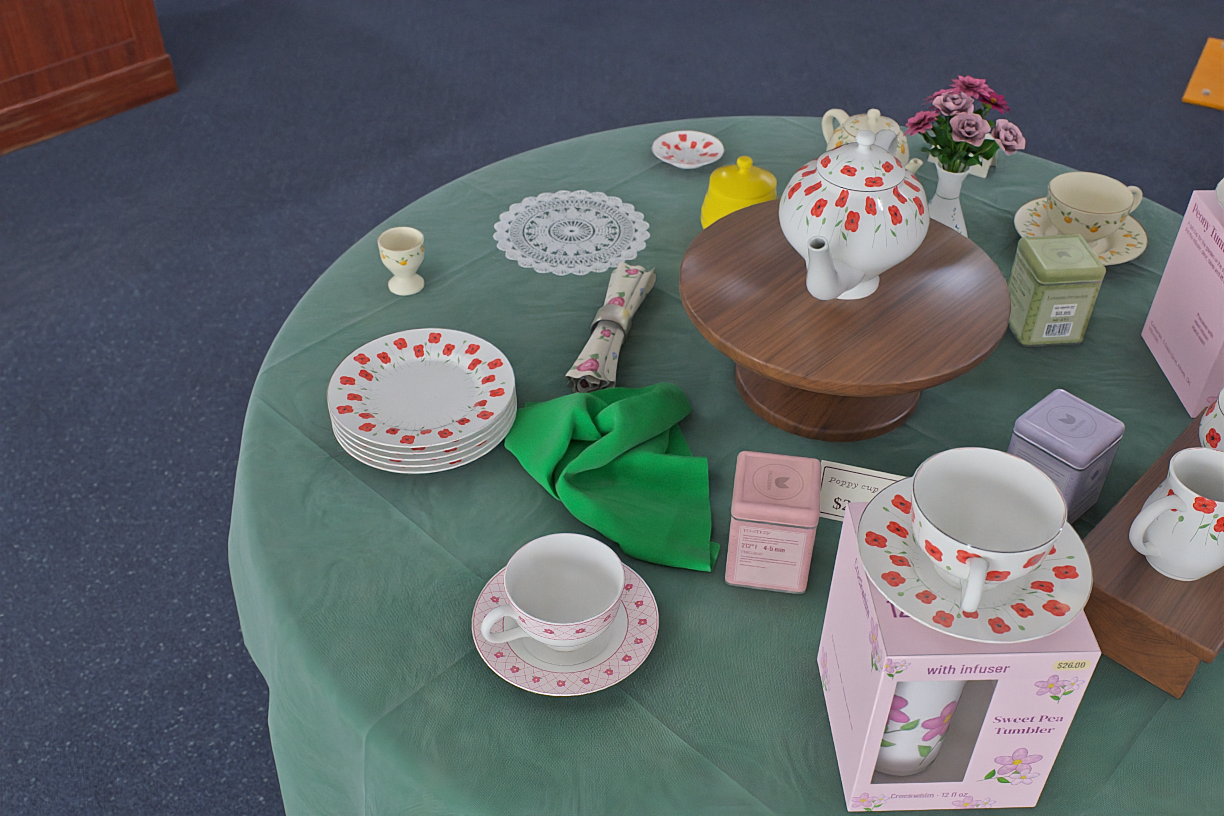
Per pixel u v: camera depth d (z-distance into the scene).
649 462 1.056
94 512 2.098
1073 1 3.834
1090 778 0.849
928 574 0.758
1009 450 1.021
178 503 2.116
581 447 1.088
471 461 1.092
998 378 1.187
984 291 1.091
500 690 0.903
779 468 0.955
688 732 0.876
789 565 0.955
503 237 1.371
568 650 0.921
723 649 0.933
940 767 0.852
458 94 3.318
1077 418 1.003
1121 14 3.758
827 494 1.033
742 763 0.857
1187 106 3.287
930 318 1.059
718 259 1.128
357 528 1.028
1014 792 0.818
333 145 3.096
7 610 1.932
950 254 1.136
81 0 3.026
